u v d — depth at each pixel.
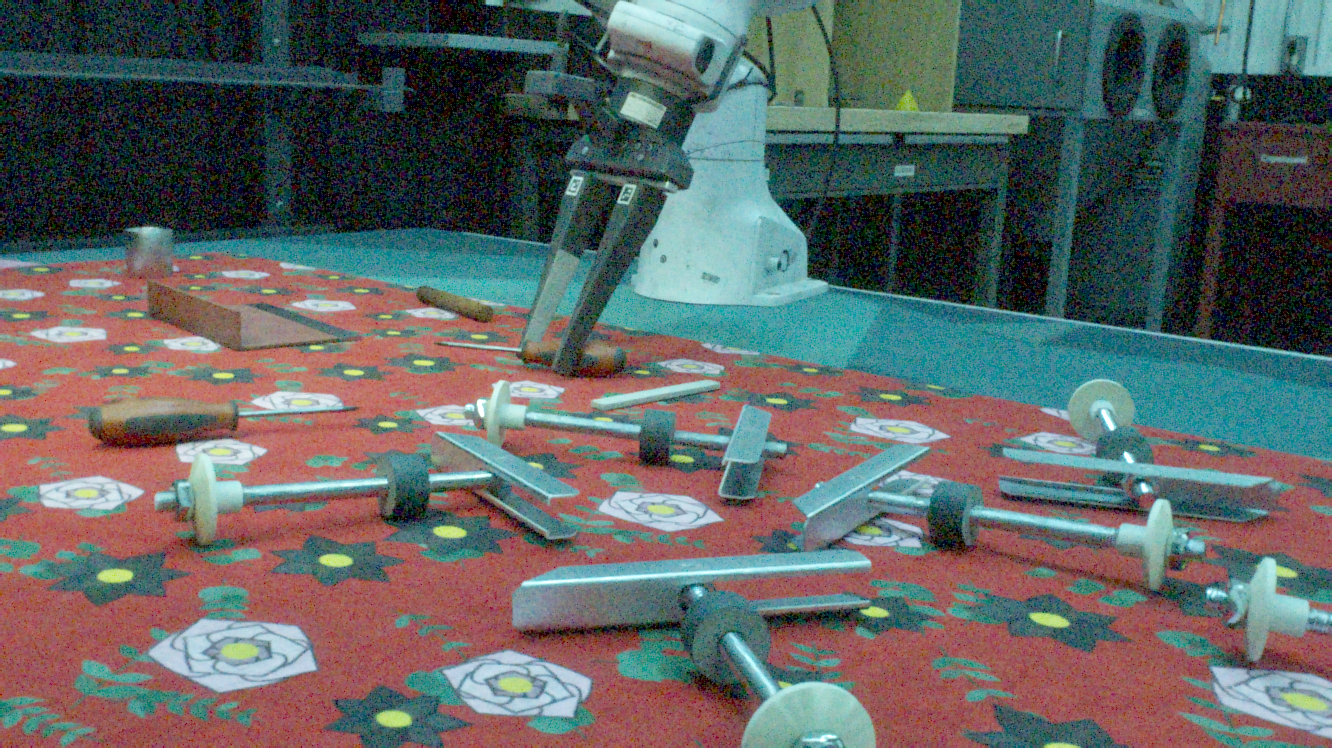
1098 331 1.225
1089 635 0.506
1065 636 0.504
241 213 2.322
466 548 0.572
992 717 0.434
